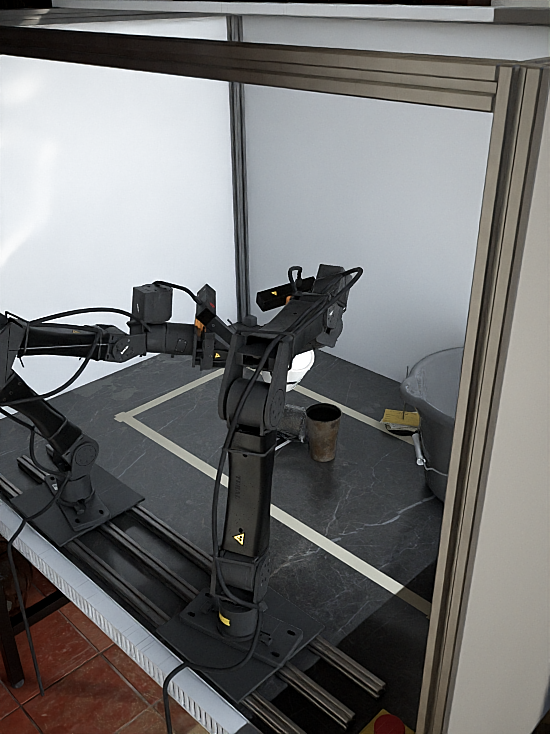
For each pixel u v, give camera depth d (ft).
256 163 6.558
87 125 5.495
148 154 5.970
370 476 5.081
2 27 2.870
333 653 3.681
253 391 3.304
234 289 7.207
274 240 6.738
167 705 3.558
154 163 6.041
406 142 5.394
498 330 1.744
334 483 5.014
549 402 2.077
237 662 3.599
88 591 4.156
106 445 5.444
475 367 1.837
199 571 4.277
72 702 6.530
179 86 5.972
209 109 6.268
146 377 6.372
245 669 3.562
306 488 4.967
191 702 3.562
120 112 5.660
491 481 1.951
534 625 2.767
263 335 3.428
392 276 5.918
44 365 5.911
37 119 5.201
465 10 3.007
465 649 2.258
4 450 5.395
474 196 5.158
